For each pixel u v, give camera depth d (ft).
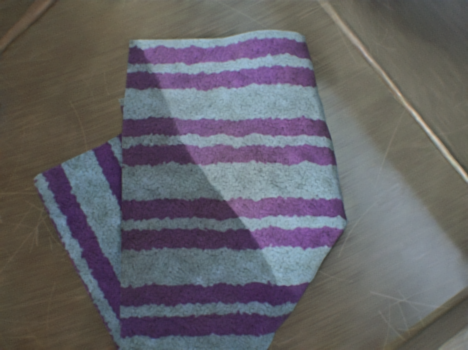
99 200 2.426
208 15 2.568
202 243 2.358
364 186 2.449
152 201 2.389
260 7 2.574
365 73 2.526
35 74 2.526
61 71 2.528
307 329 2.358
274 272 2.316
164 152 2.408
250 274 2.328
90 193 2.431
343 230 2.356
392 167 2.462
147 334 2.320
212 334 2.291
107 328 2.345
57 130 2.487
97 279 2.375
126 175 2.418
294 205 2.351
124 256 2.371
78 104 2.505
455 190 2.446
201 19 2.565
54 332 2.356
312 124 2.424
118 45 2.547
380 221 2.426
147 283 2.349
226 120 2.437
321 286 2.384
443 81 2.294
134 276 2.358
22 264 2.399
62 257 2.403
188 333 2.308
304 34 2.554
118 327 2.346
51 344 2.349
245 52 2.476
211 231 2.364
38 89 2.516
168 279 2.341
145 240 2.368
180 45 2.525
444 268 2.396
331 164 2.397
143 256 2.361
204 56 2.512
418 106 2.480
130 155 2.423
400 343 2.342
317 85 2.518
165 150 2.409
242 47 2.484
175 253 2.351
